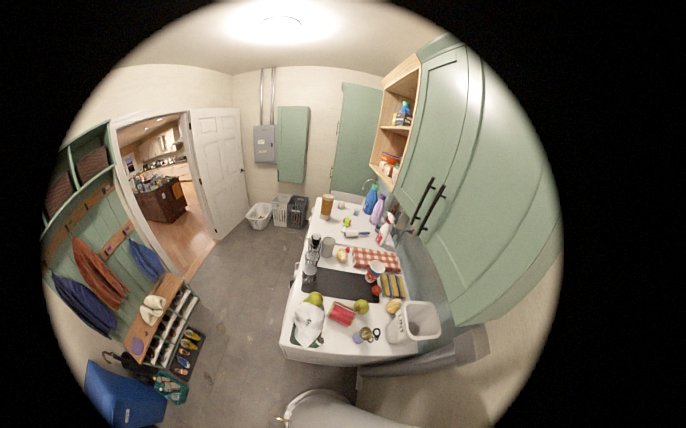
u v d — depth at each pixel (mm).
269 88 1391
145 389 491
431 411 240
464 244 240
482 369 149
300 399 955
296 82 1301
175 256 2040
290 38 452
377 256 915
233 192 2303
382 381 749
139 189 2051
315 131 1820
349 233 1054
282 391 1008
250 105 1601
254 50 608
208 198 1831
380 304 712
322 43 520
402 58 417
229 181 2112
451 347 307
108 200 503
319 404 644
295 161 2027
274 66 1085
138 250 868
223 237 2410
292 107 1459
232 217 2491
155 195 2035
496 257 136
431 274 666
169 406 571
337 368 1193
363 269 881
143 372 618
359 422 290
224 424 644
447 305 486
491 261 149
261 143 1955
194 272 1871
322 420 395
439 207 340
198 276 1837
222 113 1364
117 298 595
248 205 2842
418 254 831
